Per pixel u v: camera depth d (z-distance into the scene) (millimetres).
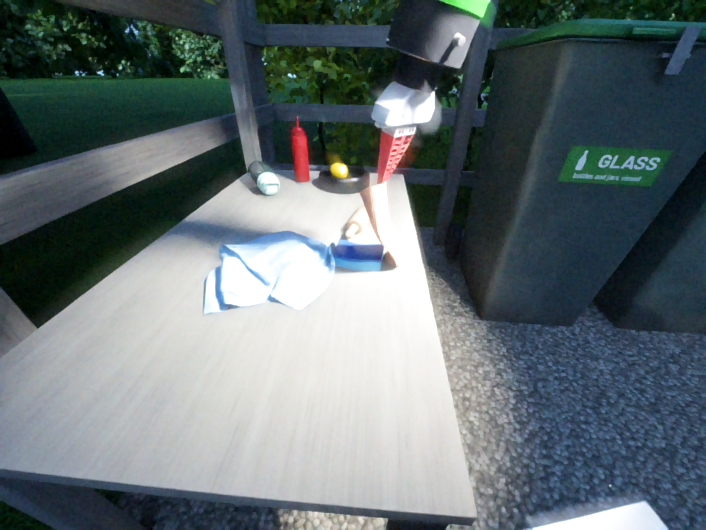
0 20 36413
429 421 325
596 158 779
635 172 790
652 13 1648
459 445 304
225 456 291
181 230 702
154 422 318
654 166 775
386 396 350
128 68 39260
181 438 305
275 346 411
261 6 1989
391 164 454
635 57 644
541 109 747
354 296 506
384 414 331
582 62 660
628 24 605
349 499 264
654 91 678
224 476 277
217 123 1040
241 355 397
